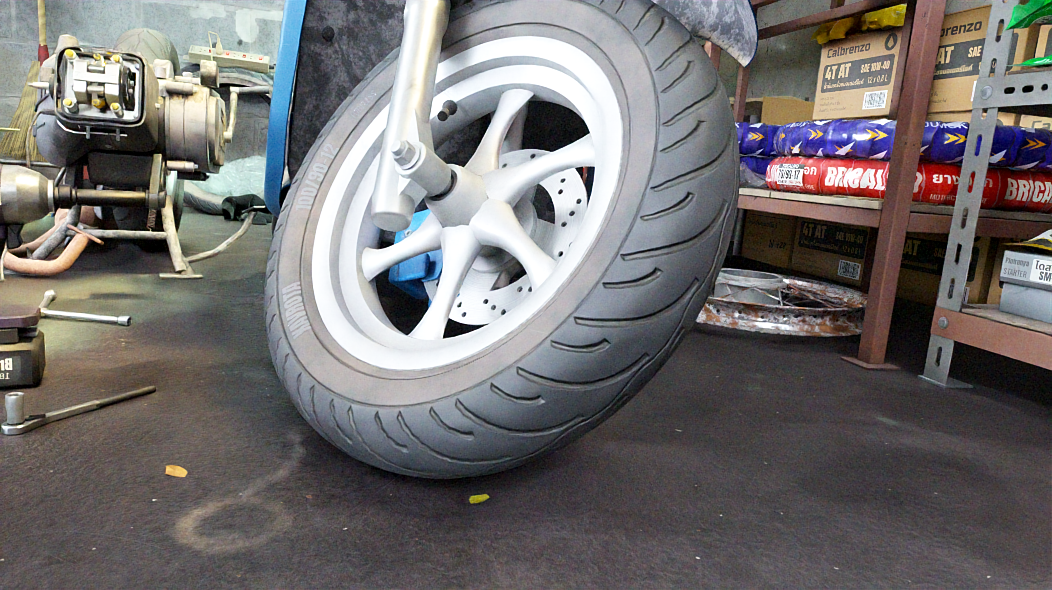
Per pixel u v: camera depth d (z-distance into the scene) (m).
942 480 0.684
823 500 0.619
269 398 0.760
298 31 0.787
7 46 2.543
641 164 0.515
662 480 0.634
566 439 0.520
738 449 0.721
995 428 0.854
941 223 1.090
